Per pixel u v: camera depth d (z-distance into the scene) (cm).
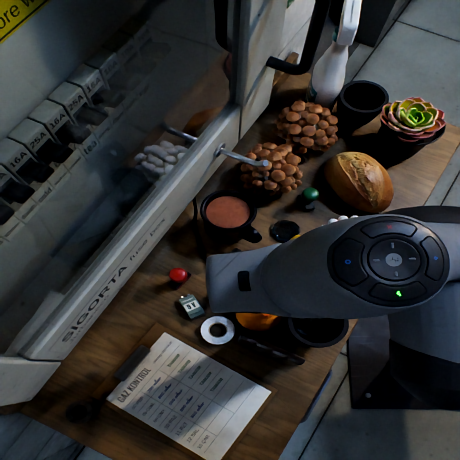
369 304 28.8
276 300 39.9
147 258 82.9
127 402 73.2
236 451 71.3
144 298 80.1
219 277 42.0
